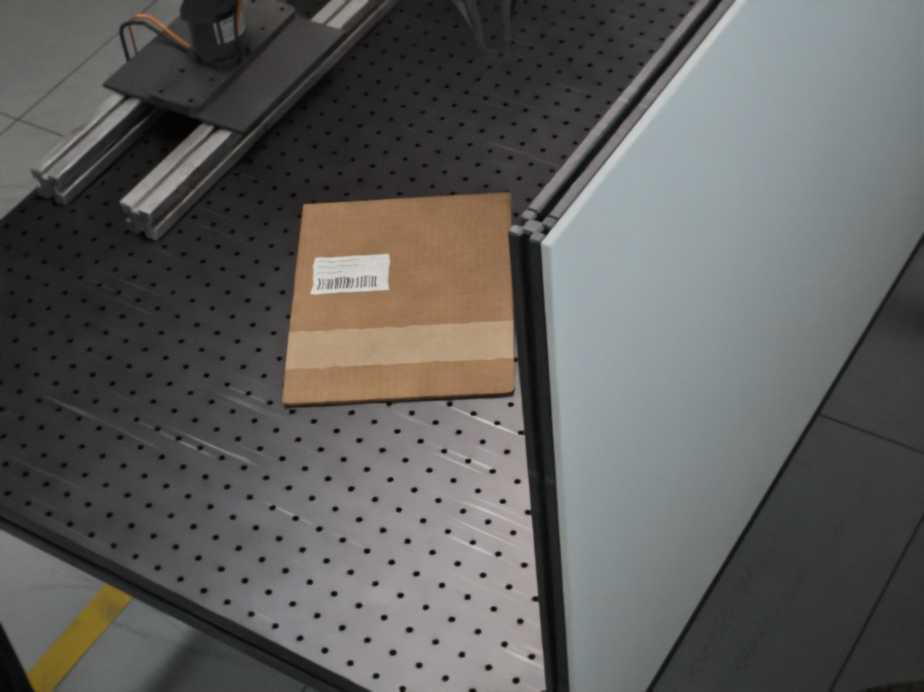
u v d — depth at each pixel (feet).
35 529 4.918
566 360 3.014
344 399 5.067
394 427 4.987
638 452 3.559
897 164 4.704
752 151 3.532
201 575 4.681
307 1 6.557
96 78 10.675
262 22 6.167
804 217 4.057
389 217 5.614
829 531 7.686
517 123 5.910
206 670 7.505
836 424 8.116
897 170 4.729
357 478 4.866
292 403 5.078
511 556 4.619
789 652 7.267
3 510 4.948
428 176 5.761
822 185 4.100
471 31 6.313
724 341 3.830
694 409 3.808
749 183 3.589
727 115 3.317
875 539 7.630
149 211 5.578
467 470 4.846
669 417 3.664
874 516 7.718
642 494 3.685
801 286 4.253
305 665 4.500
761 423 4.375
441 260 5.436
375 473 4.872
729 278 3.698
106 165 5.954
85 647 7.651
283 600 4.594
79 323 5.432
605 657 3.868
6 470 5.025
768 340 4.156
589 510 3.410
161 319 5.406
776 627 7.361
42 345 5.379
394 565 4.638
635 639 4.036
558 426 3.107
